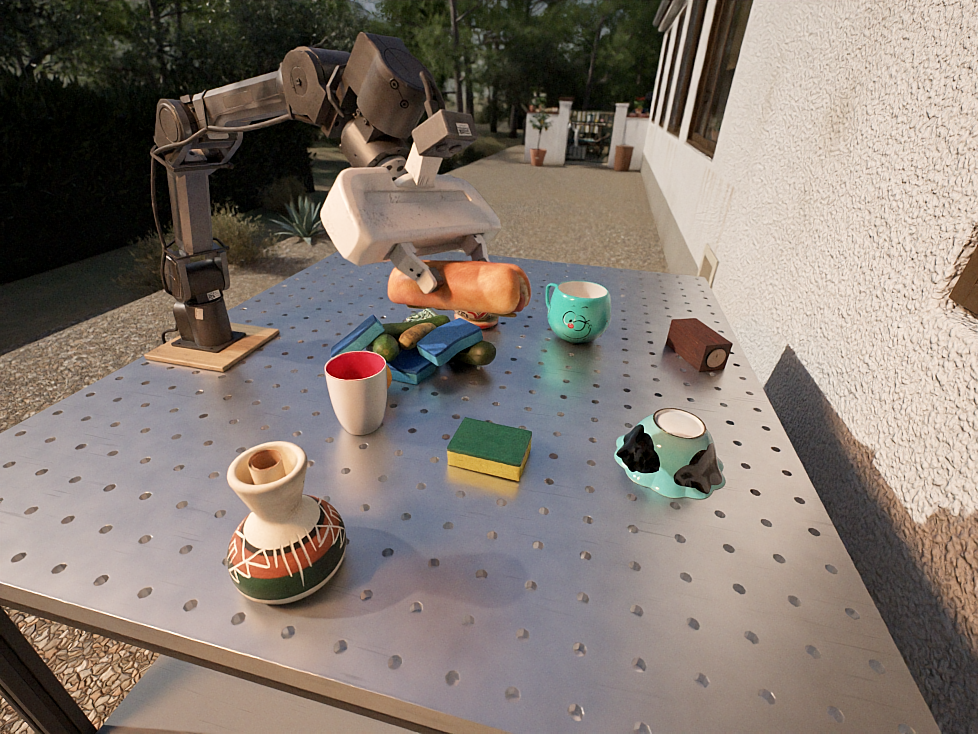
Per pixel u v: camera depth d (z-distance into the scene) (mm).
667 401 782
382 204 423
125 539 509
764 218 1826
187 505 553
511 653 419
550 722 373
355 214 391
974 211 798
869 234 1098
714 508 578
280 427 687
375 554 503
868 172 1143
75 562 483
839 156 1301
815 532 556
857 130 1223
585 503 577
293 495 421
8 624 651
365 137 456
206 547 504
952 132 880
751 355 1743
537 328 1013
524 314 1077
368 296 1140
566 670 408
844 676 411
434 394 786
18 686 675
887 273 1009
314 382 796
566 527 544
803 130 1578
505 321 1039
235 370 821
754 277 1839
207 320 840
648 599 469
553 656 418
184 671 897
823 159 1395
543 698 388
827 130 1401
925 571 786
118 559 488
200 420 695
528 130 9890
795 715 383
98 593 454
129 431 667
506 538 528
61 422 680
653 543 528
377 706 400
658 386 822
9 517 530
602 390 805
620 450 655
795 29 1805
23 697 684
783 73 1867
